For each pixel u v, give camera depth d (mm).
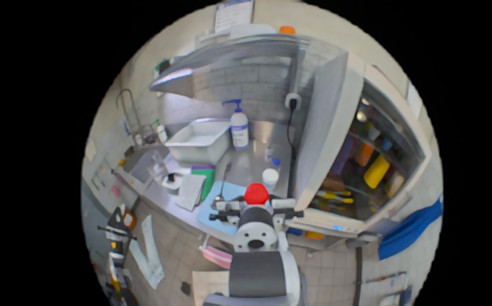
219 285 505
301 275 902
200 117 627
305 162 393
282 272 67
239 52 223
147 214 1163
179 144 434
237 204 190
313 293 806
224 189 439
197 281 502
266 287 60
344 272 891
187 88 410
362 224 397
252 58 303
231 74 385
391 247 421
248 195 240
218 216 185
